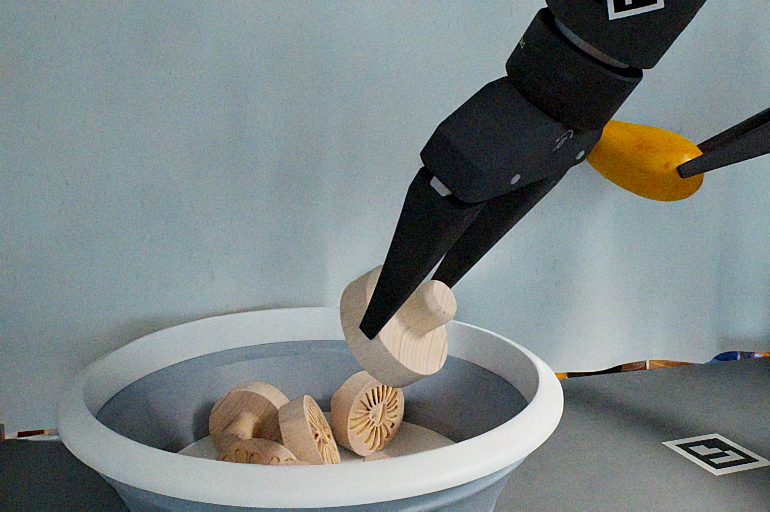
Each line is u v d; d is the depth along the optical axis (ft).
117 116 2.337
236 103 2.450
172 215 2.418
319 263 2.586
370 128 2.611
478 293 2.866
